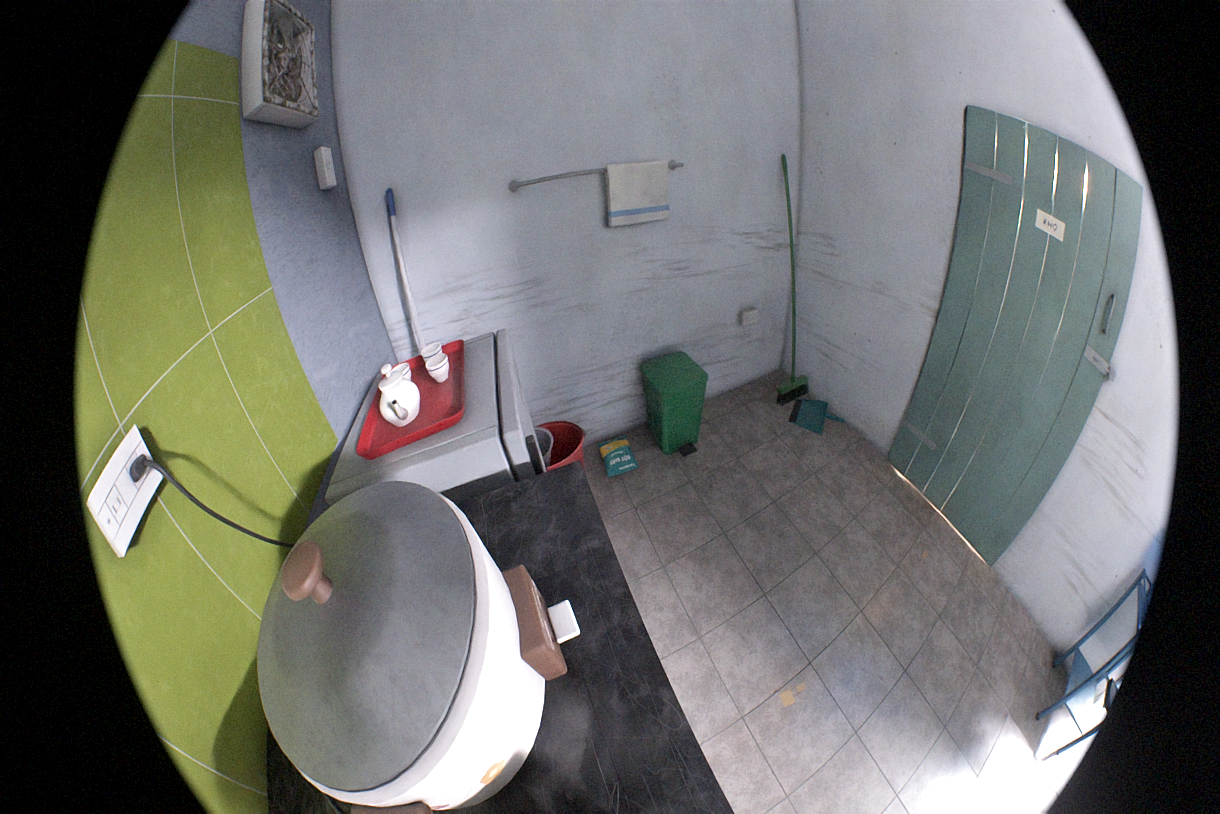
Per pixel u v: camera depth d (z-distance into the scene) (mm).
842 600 941
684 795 174
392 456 508
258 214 325
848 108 1029
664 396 1426
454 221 1015
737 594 1060
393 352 1105
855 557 1058
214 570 149
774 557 1148
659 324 1589
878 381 1382
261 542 270
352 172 749
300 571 118
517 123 939
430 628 145
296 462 424
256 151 273
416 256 1007
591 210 1208
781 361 2115
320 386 572
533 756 207
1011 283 572
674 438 1597
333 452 581
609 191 1132
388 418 542
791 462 1512
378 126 721
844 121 1084
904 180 925
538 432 1449
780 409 1832
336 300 694
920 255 978
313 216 559
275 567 286
